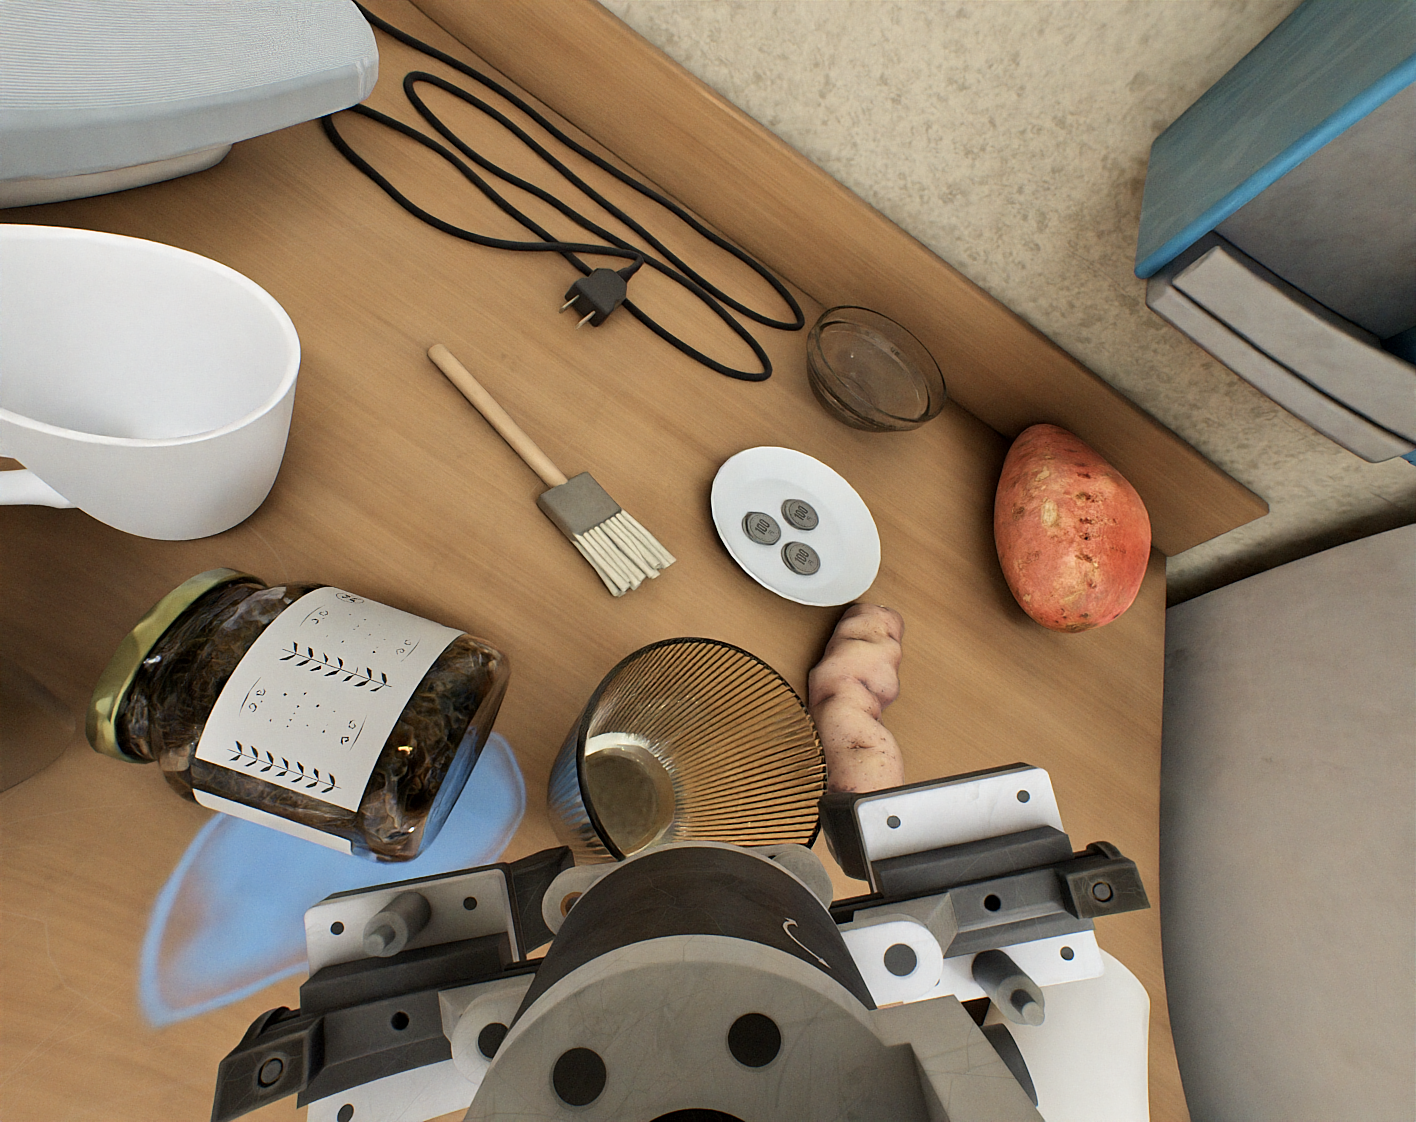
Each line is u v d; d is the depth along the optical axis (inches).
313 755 7.68
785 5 17.34
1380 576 18.07
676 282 19.47
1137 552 16.39
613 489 15.07
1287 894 15.15
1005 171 17.88
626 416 16.27
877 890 6.07
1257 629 19.69
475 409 14.60
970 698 16.41
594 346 16.94
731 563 15.43
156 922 8.85
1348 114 9.86
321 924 6.05
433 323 15.24
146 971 8.66
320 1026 5.52
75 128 9.75
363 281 15.01
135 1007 8.55
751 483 16.68
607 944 3.64
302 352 13.57
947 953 5.69
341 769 7.70
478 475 13.86
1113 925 14.92
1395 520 20.22
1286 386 11.33
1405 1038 13.38
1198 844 17.07
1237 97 13.51
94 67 10.09
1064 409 21.01
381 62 18.79
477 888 6.09
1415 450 12.19
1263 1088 14.08
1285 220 12.91
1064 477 17.43
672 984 3.21
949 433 21.40
